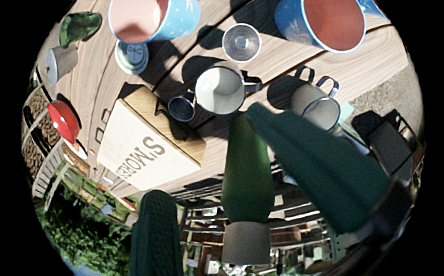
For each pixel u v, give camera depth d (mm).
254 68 238
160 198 86
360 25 72
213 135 368
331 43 127
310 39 110
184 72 256
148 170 362
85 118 381
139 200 3781
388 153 771
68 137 387
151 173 372
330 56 191
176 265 53
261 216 151
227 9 169
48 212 7796
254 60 227
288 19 122
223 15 178
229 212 163
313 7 135
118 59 215
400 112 752
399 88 591
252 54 155
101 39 193
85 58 220
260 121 56
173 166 324
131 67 237
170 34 141
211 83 265
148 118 253
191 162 303
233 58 157
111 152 329
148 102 268
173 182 1302
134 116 225
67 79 257
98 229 17201
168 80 270
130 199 4032
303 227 2984
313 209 1313
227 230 146
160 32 115
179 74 260
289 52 206
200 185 2220
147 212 68
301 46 194
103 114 356
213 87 271
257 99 281
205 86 253
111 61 236
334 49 107
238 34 164
